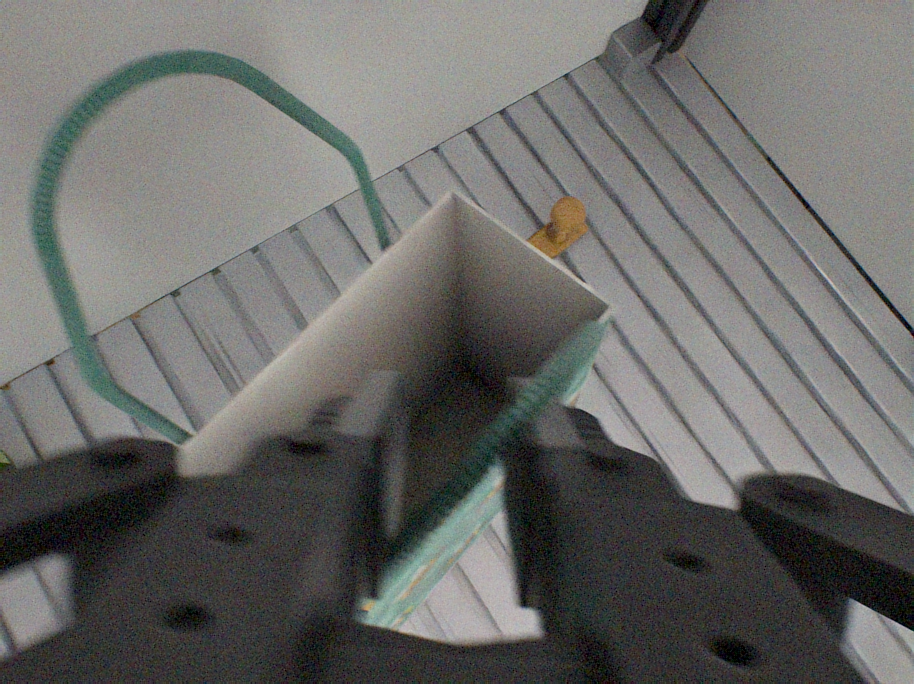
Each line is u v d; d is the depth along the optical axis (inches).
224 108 17.85
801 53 23.89
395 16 18.64
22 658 2.67
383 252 8.19
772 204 27.16
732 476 24.27
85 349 5.68
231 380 24.57
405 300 9.53
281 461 2.77
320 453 2.87
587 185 26.90
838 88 23.38
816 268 26.67
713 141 27.83
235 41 16.06
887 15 20.68
